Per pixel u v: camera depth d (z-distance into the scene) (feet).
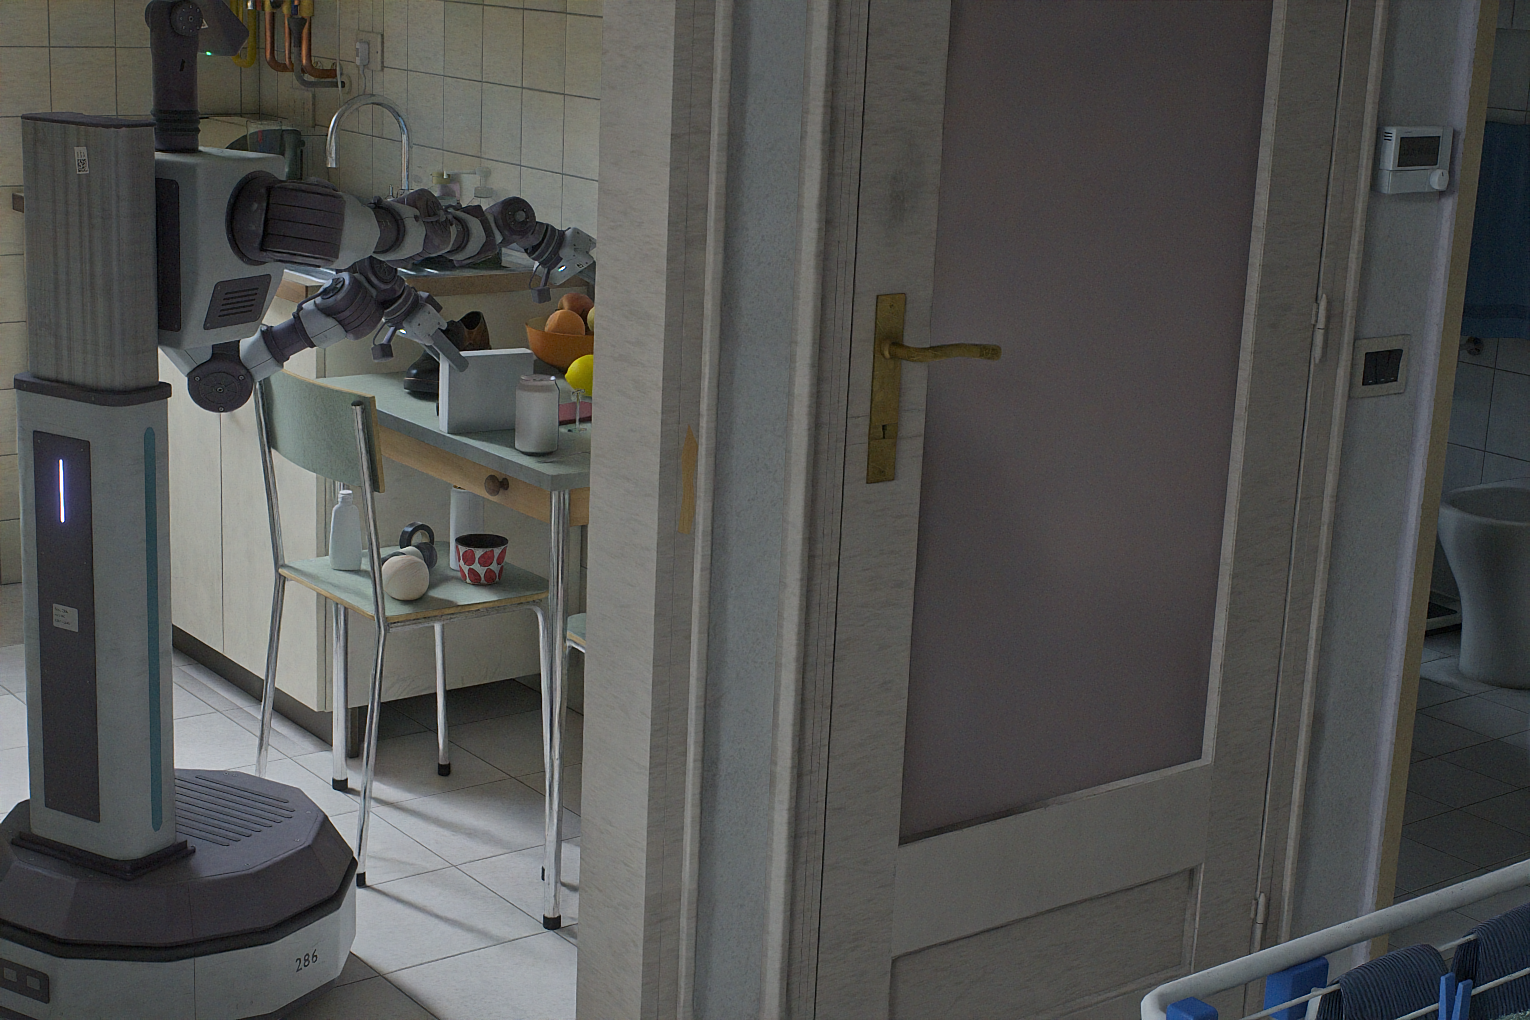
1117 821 9.854
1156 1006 4.630
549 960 11.754
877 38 8.131
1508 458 18.260
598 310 8.129
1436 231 10.338
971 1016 9.626
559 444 12.002
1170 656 9.921
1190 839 10.183
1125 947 10.144
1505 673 16.814
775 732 8.563
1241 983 4.842
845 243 8.233
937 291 8.644
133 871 10.477
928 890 9.236
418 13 16.036
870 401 8.481
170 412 15.420
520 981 11.508
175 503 15.525
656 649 8.112
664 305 7.812
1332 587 10.458
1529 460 18.111
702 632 8.179
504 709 15.432
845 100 8.092
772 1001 8.802
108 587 10.195
